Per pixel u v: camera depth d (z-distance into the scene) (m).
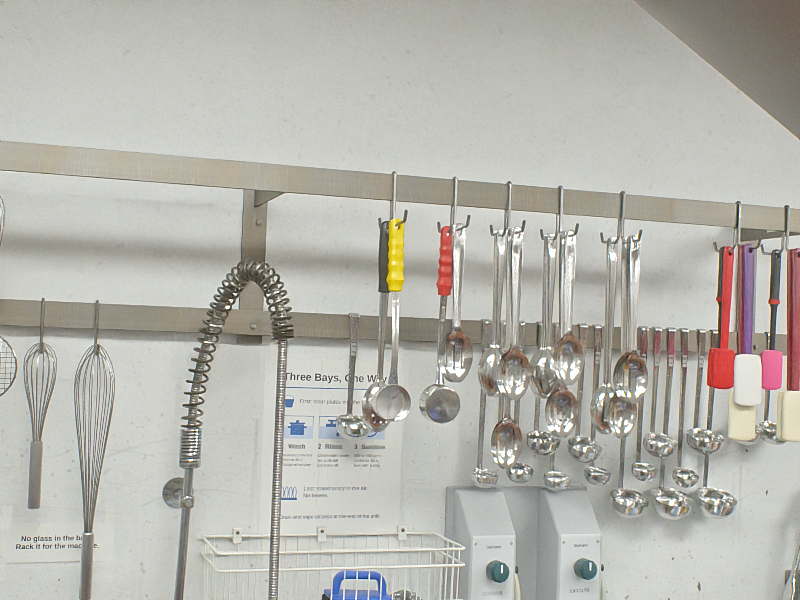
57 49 2.260
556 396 2.236
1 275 2.219
